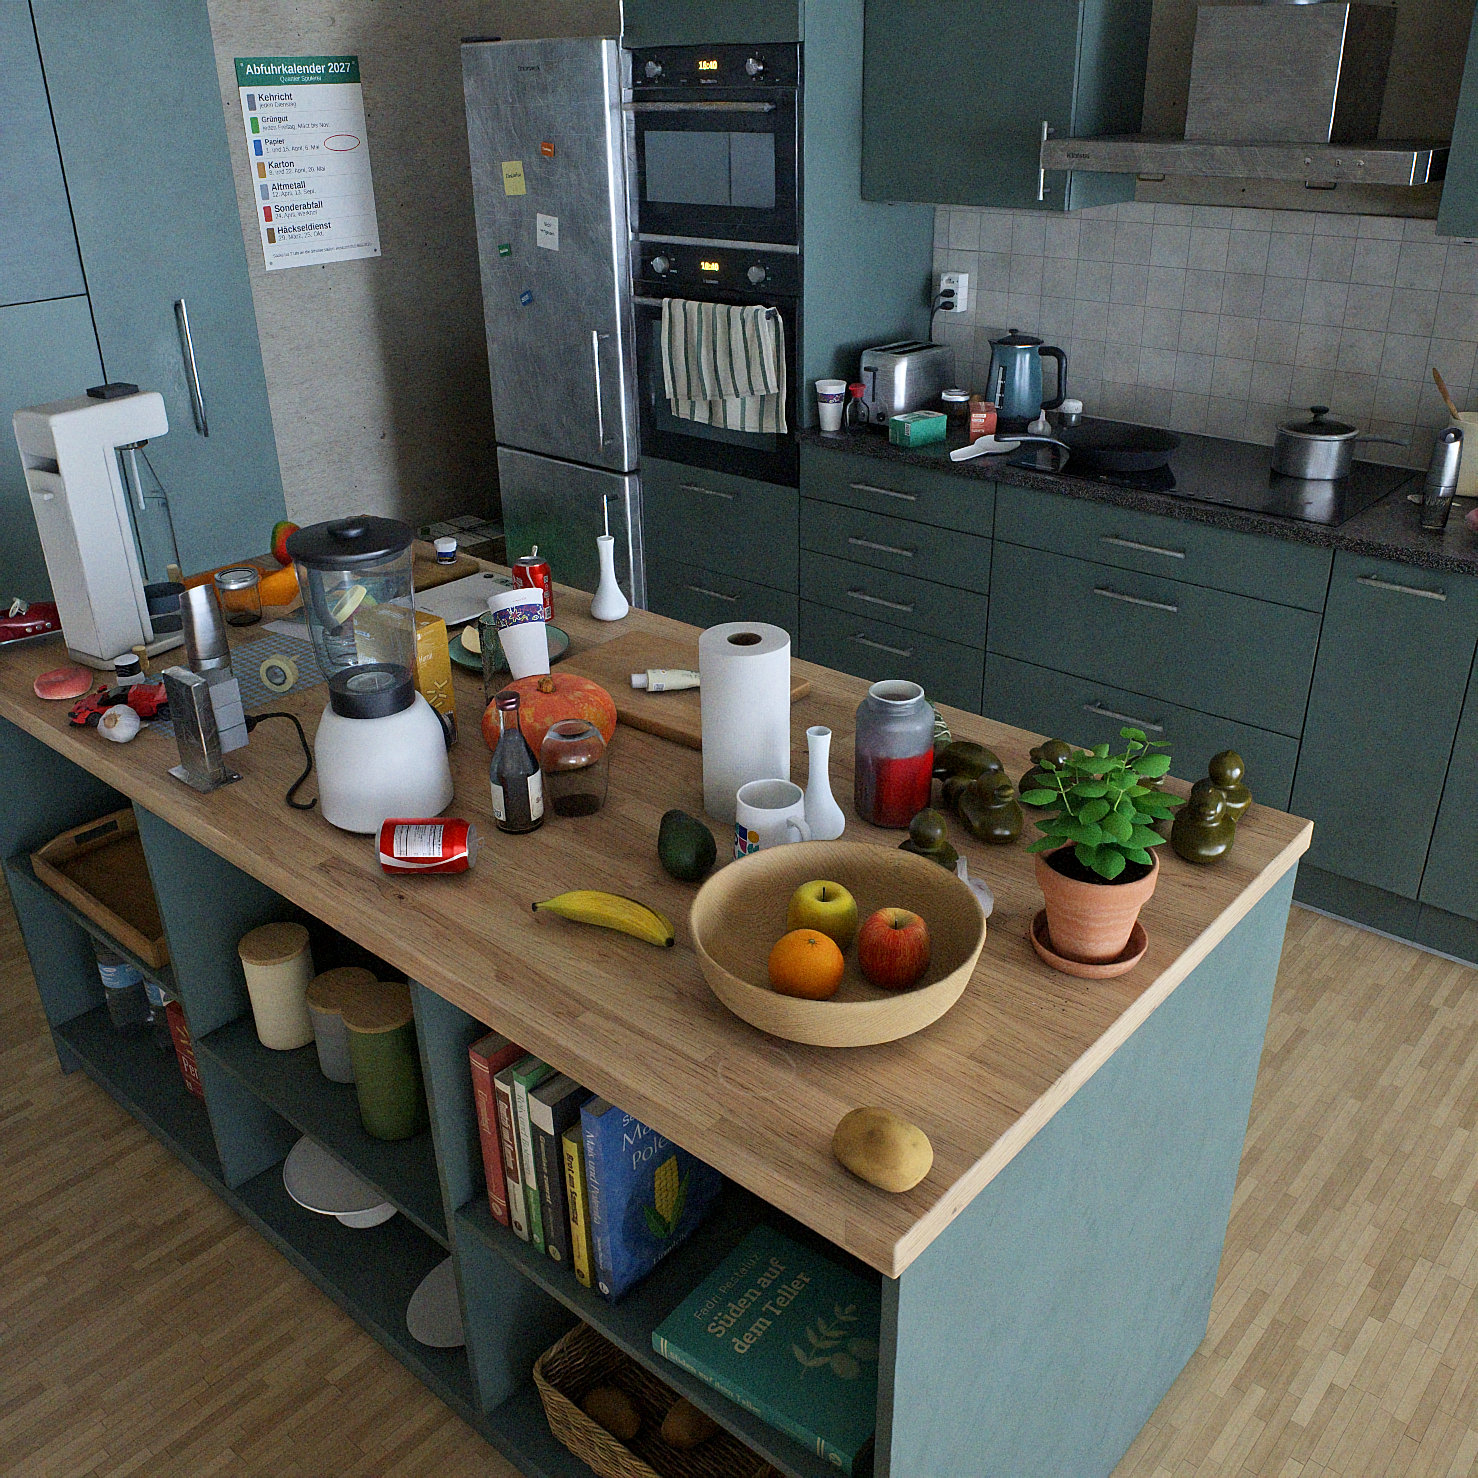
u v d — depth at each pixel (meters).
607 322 3.830
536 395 4.135
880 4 3.280
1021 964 1.441
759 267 3.466
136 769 1.880
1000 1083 1.273
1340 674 2.843
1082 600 3.194
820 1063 1.303
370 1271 2.087
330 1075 2.009
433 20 4.530
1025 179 3.192
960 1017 1.363
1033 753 1.721
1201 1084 1.661
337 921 1.577
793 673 2.142
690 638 2.280
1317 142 2.792
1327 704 2.884
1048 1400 1.555
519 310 4.055
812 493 3.625
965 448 3.316
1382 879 2.935
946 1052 1.315
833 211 3.440
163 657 2.244
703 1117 1.238
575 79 3.599
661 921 1.470
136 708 2.001
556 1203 1.555
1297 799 3.004
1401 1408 1.968
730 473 3.793
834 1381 1.423
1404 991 2.863
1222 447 3.333
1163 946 1.465
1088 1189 1.443
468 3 4.610
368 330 4.681
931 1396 1.266
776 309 3.483
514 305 4.062
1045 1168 1.323
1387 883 2.930
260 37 4.108
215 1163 2.300
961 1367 1.304
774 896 1.506
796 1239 1.638
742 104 3.271
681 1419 1.782
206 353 3.647
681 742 1.920
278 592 2.495
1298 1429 1.942
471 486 5.208
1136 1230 1.628
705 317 3.581
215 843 1.738
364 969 2.031
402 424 4.894
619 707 1.985
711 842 1.590
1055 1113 1.300
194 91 3.425
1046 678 3.335
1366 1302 2.142
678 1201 1.594
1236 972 1.638
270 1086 2.006
